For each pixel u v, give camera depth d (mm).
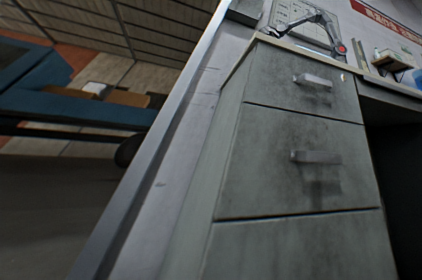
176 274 301
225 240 229
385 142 1043
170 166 618
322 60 536
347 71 588
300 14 1619
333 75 537
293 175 316
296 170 323
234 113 377
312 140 375
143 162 538
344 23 2013
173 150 646
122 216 463
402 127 991
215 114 696
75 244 889
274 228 260
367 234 322
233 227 239
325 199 320
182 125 702
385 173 980
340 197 336
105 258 458
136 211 525
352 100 515
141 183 544
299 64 489
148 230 517
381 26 2602
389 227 872
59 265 733
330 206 318
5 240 879
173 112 649
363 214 340
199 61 810
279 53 474
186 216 422
